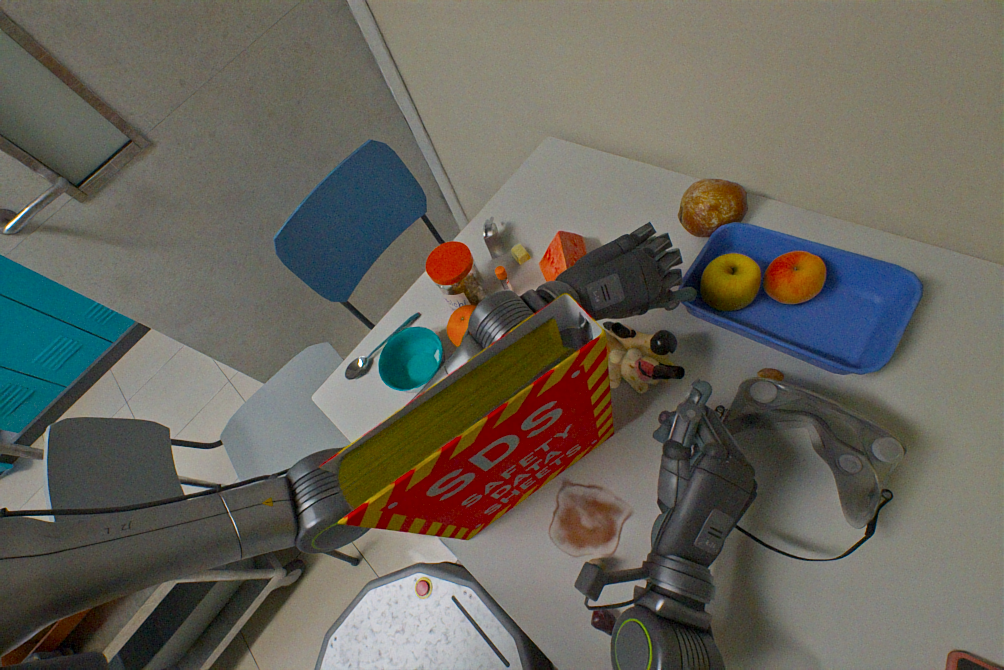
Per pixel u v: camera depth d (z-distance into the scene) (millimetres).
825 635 432
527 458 451
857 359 531
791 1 494
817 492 487
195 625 1194
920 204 571
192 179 1006
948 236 579
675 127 727
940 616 413
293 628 1319
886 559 444
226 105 983
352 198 1014
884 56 478
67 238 896
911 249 577
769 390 467
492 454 385
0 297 1762
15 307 1811
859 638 423
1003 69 427
